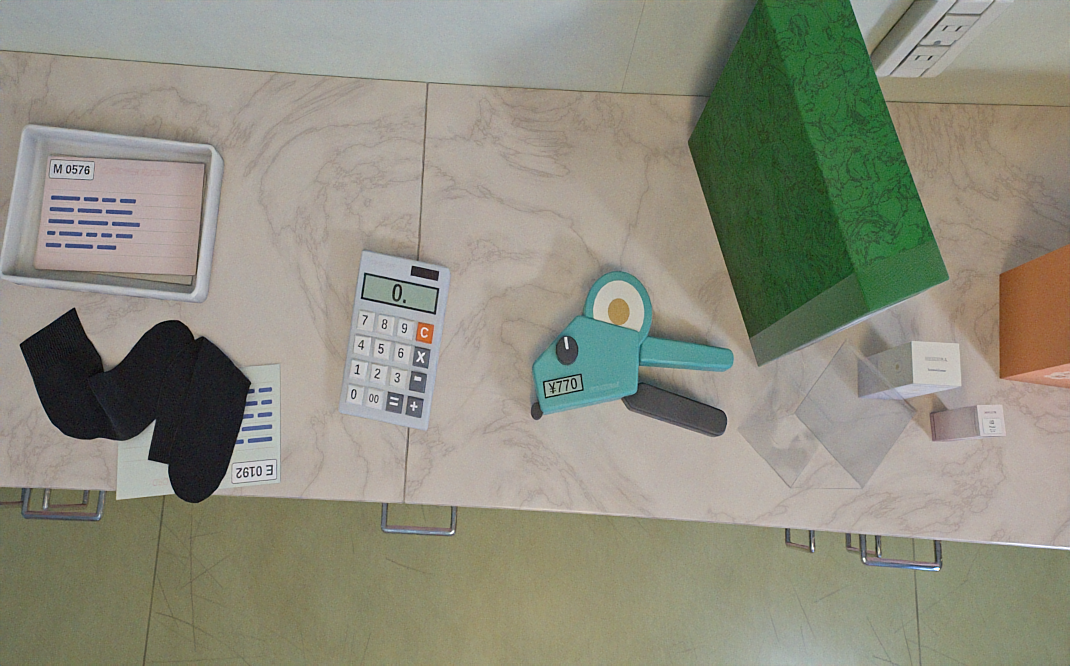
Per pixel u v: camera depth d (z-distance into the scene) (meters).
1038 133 0.866
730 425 0.818
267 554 1.675
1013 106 0.871
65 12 0.802
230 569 1.671
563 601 1.659
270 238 0.850
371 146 0.866
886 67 0.763
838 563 1.671
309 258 0.847
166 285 0.837
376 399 0.804
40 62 0.880
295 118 0.871
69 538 1.682
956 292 0.840
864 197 0.584
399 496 0.807
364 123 0.870
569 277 0.843
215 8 0.773
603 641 1.646
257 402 0.820
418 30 0.782
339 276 0.843
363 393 0.809
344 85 0.877
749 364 0.828
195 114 0.872
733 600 1.659
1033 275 0.789
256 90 0.876
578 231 0.851
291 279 0.843
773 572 1.668
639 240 0.849
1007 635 1.650
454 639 1.647
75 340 0.831
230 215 0.854
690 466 0.812
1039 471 0.811
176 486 0.805
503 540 1.678
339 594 1.662
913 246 0.578
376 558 1.673
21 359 0.830
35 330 0.835
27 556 1.677
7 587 1.668
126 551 1.677
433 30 0.781
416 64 0.845
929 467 0.812
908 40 0.719
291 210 0.855
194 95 0.875
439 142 0.867
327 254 0.847
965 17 0.683
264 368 0.826
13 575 1.671
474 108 0.873
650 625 1.651
